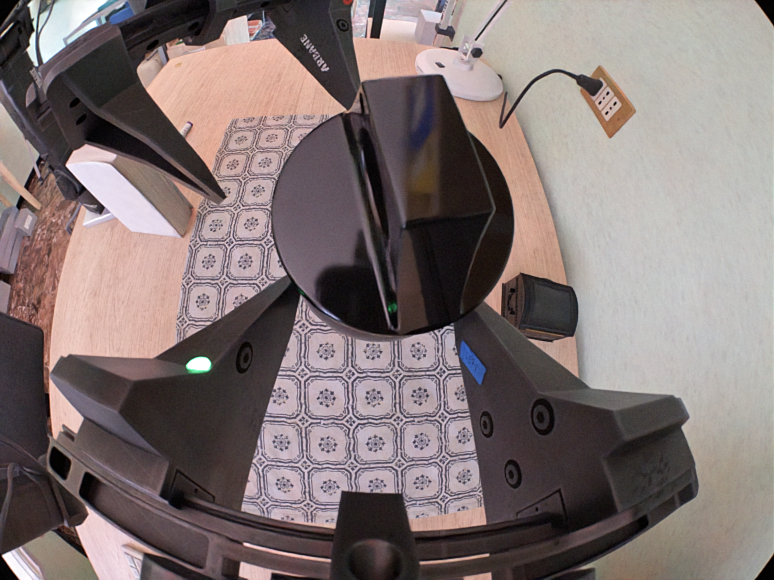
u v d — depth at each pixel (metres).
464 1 0.693
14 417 0.174
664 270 0.246
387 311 0.060
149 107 0.058
